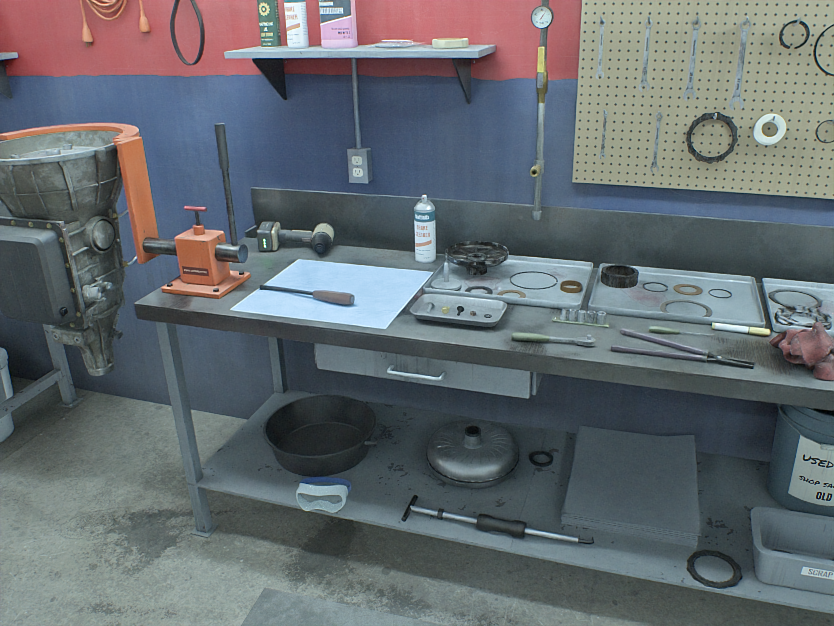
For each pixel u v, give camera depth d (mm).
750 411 2358
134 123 2671
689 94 2019
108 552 2355
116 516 2521
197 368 3060
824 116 1930
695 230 2156
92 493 2641
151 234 2202
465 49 2007
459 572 2247
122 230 2893
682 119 2052
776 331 1784
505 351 1741
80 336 2279
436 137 2328
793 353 1603
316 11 2286
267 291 2112
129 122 2677
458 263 2115
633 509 2106
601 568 1959
